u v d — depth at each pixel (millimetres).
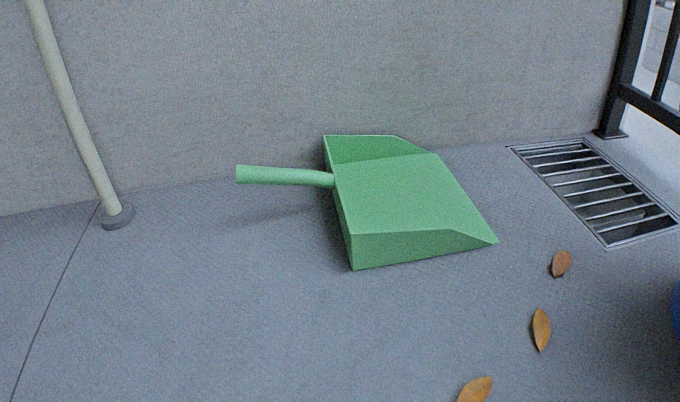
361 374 350
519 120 680
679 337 324
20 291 447
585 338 352
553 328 368
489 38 576
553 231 490
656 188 551
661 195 534
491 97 643
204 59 528
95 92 520
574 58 616
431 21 548
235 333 395
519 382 324
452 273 447
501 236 491
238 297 437
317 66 566
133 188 633
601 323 363
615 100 659
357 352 370
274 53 543
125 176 616
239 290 446
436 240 453
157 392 336
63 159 572
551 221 507
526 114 675
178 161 619
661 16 2580
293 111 604
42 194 601
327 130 634
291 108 600
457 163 645
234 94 569
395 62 581
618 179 616
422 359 358
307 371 356
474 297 415
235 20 503
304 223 541
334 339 385
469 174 616
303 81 577
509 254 463
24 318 408
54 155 564
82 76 501
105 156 586
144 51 502
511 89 639
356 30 541
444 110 645
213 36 511
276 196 598
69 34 460
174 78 536
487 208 541
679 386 284
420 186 589
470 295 417
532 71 622
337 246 499
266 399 332
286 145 638
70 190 609
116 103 538
